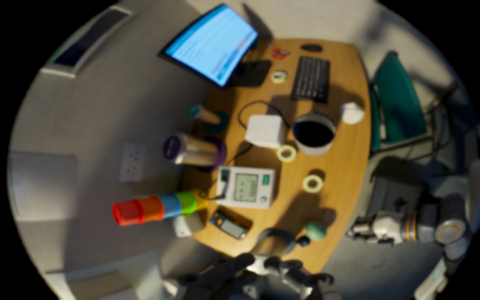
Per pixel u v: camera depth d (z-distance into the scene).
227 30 0.278
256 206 0.447
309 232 0.385
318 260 0.409
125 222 0.279
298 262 0.096
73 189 0.226
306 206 0.443
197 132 0.611
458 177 0.340
